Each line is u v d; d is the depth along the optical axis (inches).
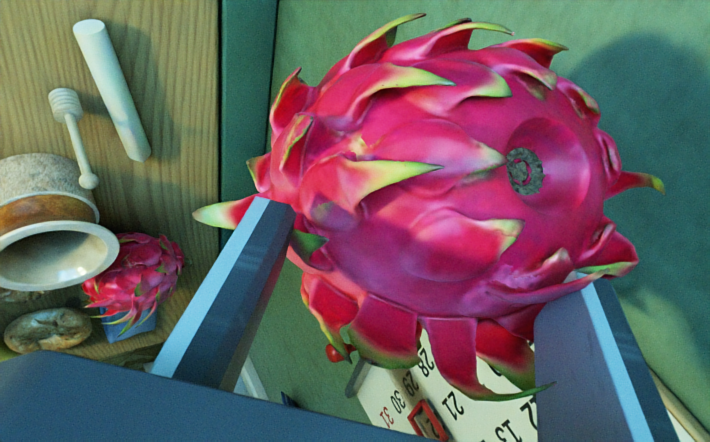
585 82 8.92
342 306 6.13
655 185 6.15
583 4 8.57
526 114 5.30
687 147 7.75
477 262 5.01
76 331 27.44
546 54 6.12
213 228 26.68
